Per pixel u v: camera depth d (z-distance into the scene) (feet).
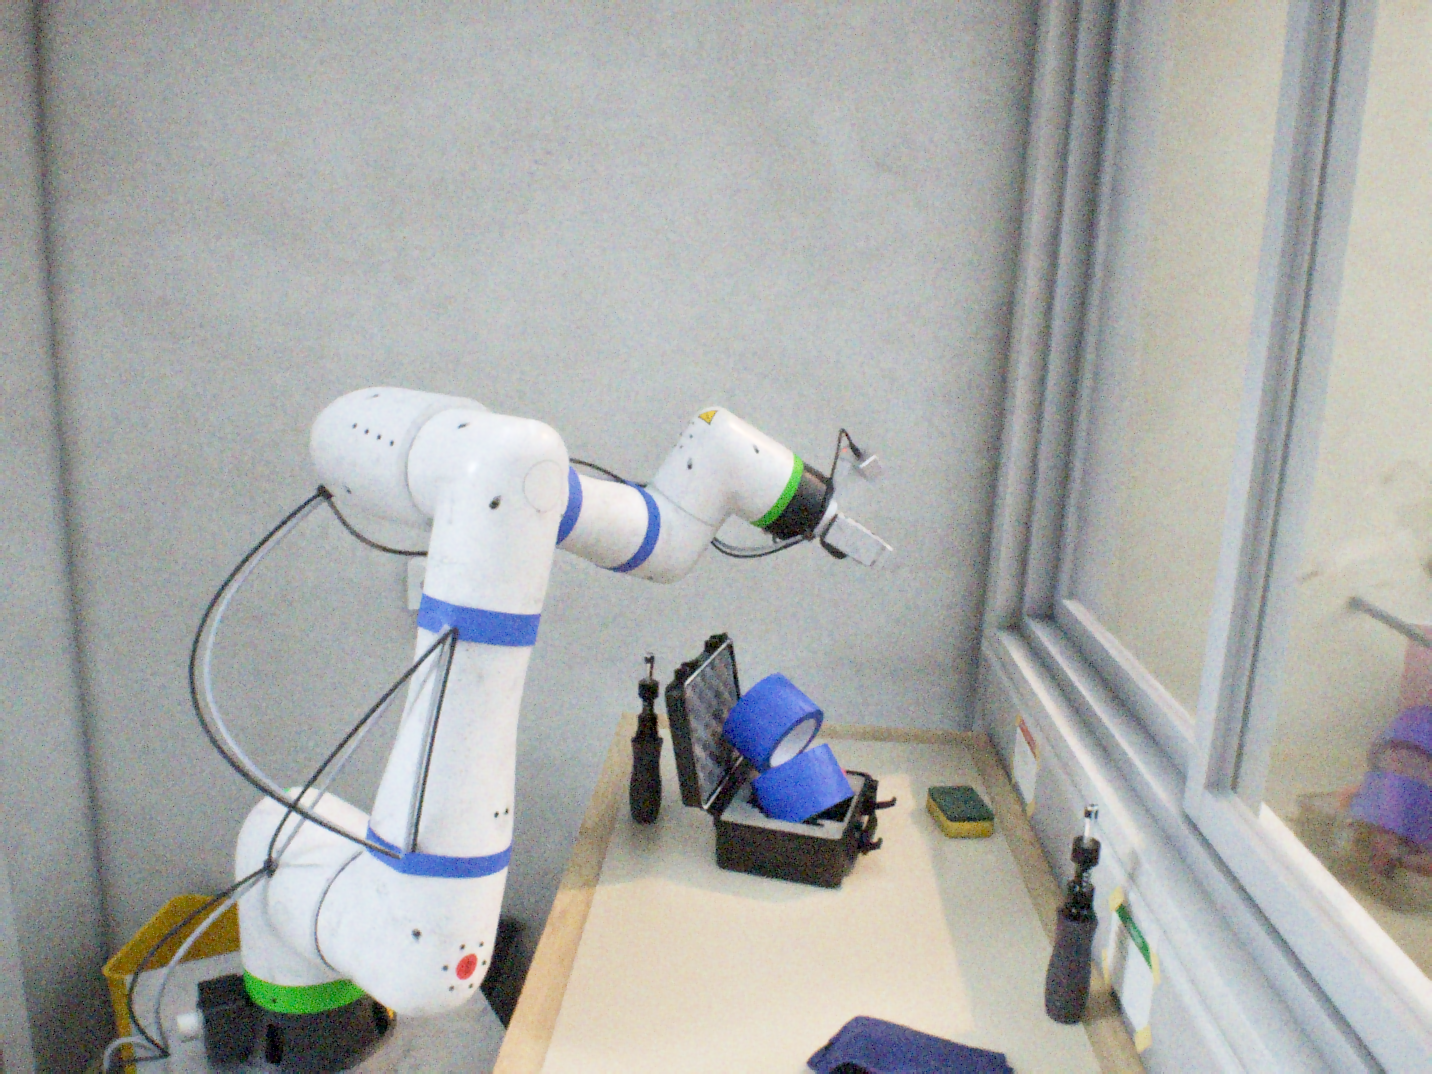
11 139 5.736
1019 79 5.734
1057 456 5.731
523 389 6.183
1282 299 3.182
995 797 5.256
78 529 6.464
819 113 5.812
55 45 5.885
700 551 4.572
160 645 6.596
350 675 6.583
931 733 6.005
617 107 5.847
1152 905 3.431
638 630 6.450
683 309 6.056
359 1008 3.550
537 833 6.749
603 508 4.155
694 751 4.406
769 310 6.038
